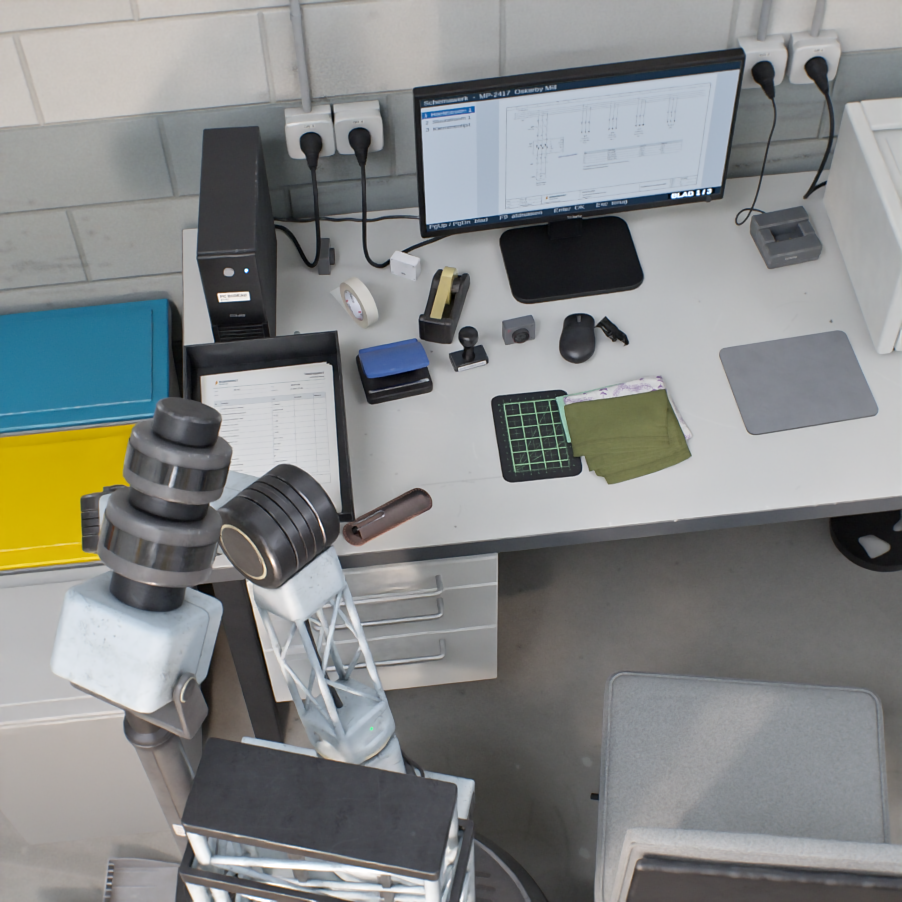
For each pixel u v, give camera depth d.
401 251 2.824
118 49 2.555
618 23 2.632
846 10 2.662
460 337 2.613
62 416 2.845
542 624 3.222
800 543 3.327
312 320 2.740
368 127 2.696
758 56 2.666
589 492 2.517
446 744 3.067
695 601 3.248
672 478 2.530
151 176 2.789
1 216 2.824
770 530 3.348
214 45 2.572
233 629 2.671
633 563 3.305
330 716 1.935
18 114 2.640
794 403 2.611
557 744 3.063
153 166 2.771
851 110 2.672
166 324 2.971
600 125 2.545
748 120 2.845
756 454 2.555
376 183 2.868
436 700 3.124
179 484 1.538
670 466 2.542
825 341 2.689
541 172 2.610
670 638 3.198
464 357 2.658
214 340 2.601
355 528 2.464
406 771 2.085
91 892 2.899
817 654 3.170
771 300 2.751
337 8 2.541
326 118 2.679
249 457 2.482
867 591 3.255
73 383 2.882
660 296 2.760
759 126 2.861
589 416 2.574
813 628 3.205
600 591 3.266
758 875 1.998
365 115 2.679
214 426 1.557
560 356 2.684
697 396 2.628
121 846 2.952
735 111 2.572
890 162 2.638
